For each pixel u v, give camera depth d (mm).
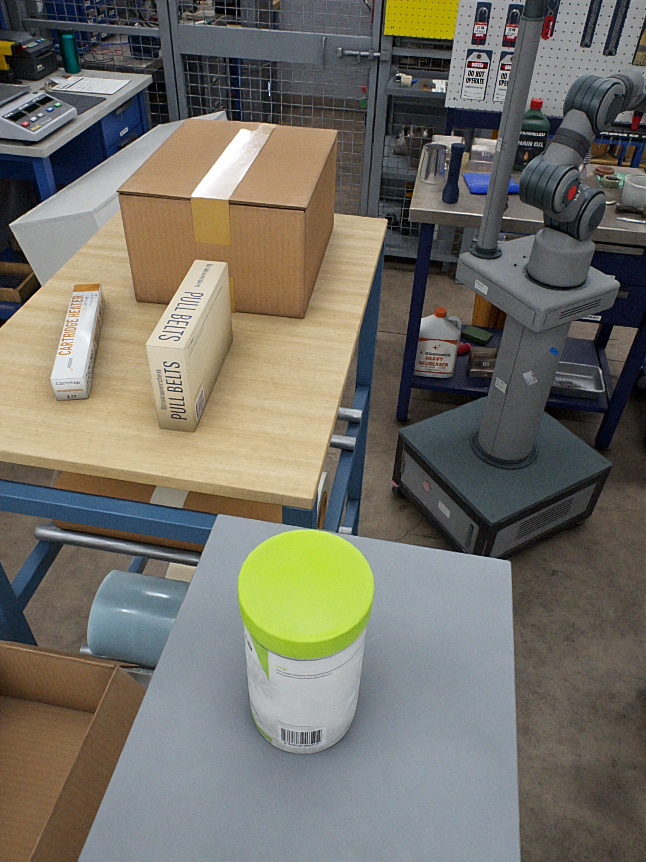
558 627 2026
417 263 2264
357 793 467
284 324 920
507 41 2222
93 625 1176
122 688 769
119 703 760
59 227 2265
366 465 2528
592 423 2752
